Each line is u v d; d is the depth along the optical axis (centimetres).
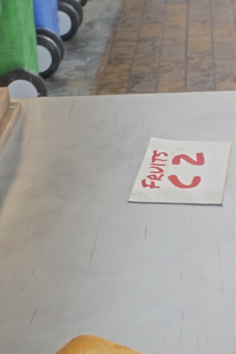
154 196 72.6
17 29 306.5
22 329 56.7
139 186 74.5
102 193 74.1
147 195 72.9
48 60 351.0
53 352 54.2
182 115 89.2
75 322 57.0
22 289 61.1
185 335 54.9
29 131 88.2
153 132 85.6
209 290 59.4
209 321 56.1
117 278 61.6
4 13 302.3
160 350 53.7
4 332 56.5
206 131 84.9
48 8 370.1
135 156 80.7
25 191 75.5
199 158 78.8
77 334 55.8
